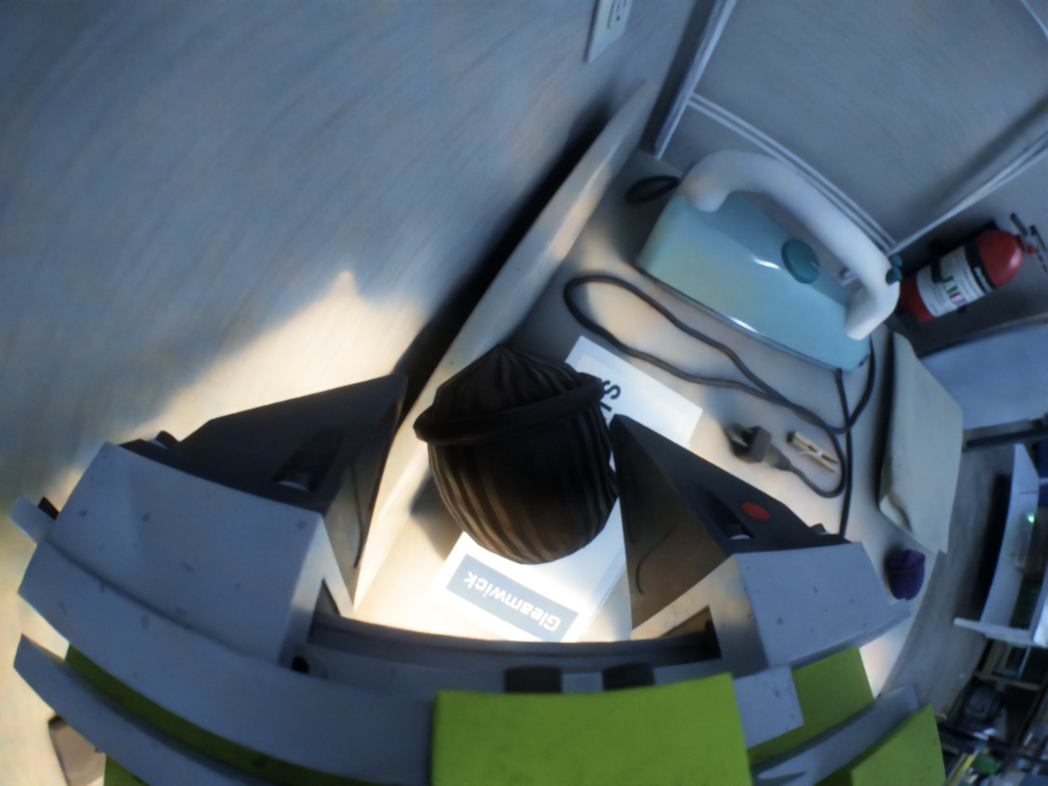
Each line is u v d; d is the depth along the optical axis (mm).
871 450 323
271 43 51
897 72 279
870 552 300
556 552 99
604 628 277
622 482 103
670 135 644
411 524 286
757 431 294
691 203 274
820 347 308
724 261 280
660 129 687
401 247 165
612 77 292
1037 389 329
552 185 336
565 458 92
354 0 59
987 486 1299
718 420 319
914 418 326
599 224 351
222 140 57
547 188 327
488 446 88
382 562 274
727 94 536
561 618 211
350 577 63
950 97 234
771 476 311
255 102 59
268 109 63
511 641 51
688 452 98
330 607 53
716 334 335
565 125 266
